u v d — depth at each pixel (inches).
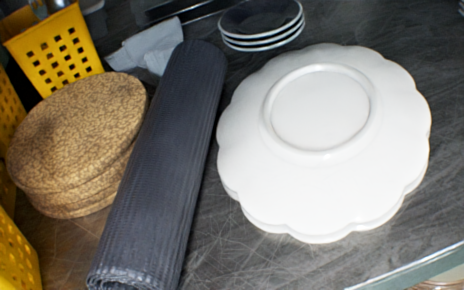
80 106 18.55
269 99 16.94
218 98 18.25
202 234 14.77
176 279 12.57
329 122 15.57
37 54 20.14
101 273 11.60
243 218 14.82
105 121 17.20
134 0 26.16
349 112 15.67
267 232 14.17
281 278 12.86
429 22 20.27
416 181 13.81
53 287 14.62
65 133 17.39
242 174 15.29
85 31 20.88
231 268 13.54
